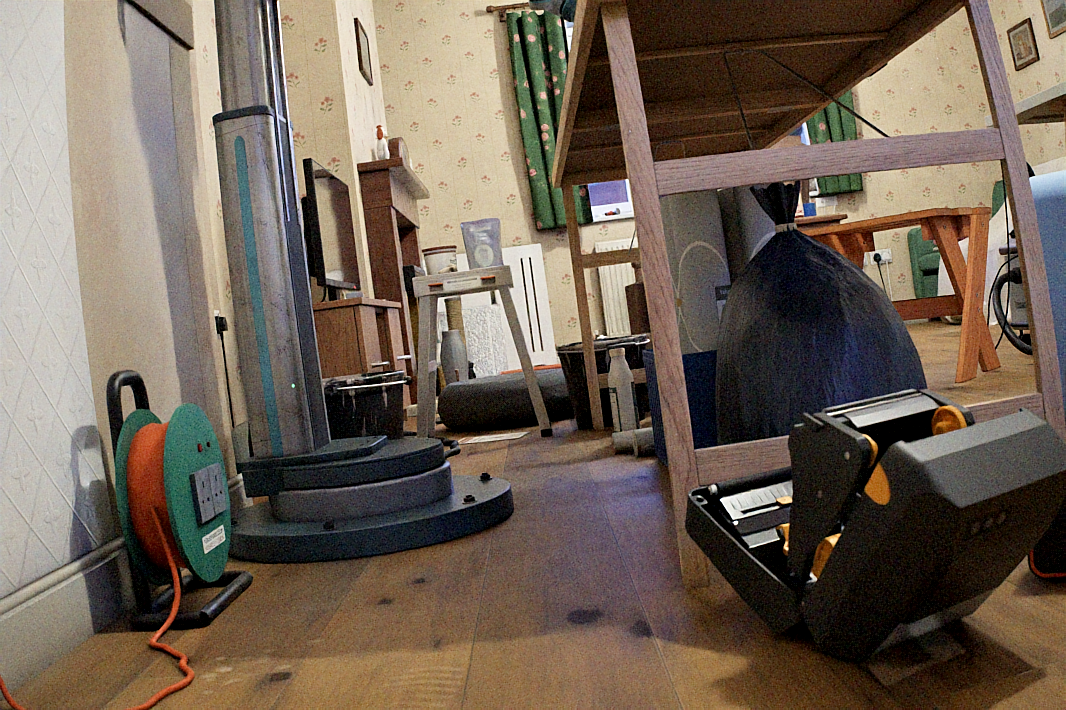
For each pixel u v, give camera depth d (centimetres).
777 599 92.4
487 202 636.8
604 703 85.4
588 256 292.3
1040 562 93.3
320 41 429.6
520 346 300.4
